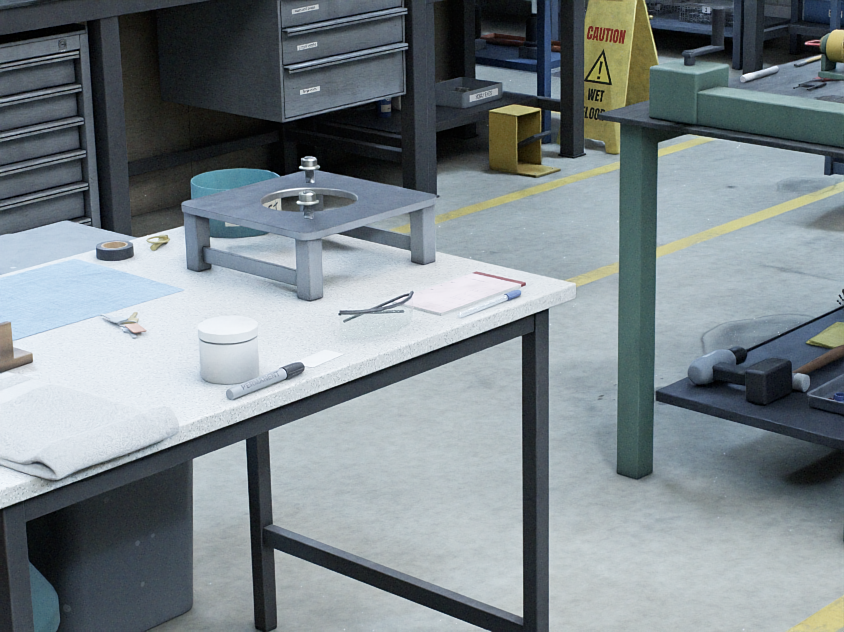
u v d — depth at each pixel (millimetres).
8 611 2485
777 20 9352
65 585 3658
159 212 6825
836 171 6589
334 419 4890
